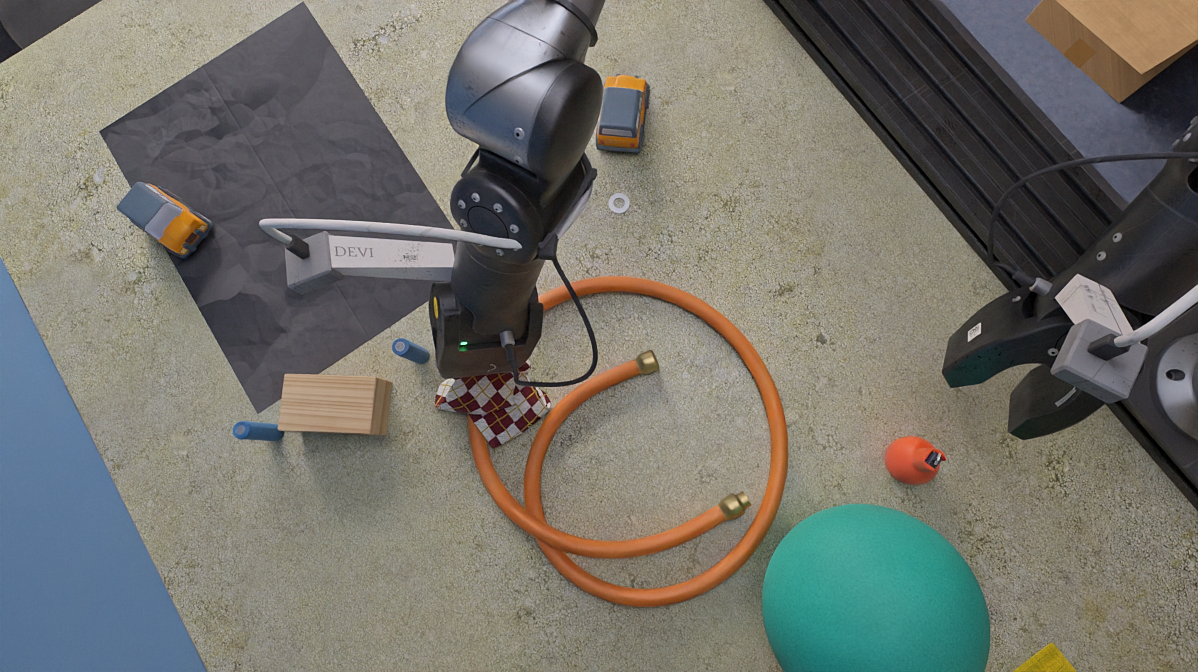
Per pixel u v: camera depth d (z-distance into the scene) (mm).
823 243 724
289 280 479
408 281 753
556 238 424
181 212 750
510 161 395
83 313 777
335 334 749
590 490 697
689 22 783
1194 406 603
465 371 588
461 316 522
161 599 698
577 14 344
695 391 707
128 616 650
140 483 736
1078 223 666
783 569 556
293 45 818
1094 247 469
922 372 692
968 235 701
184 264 778
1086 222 666
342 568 703
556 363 724
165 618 688
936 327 699
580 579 666
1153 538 648
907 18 719
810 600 521
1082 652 635
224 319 762
